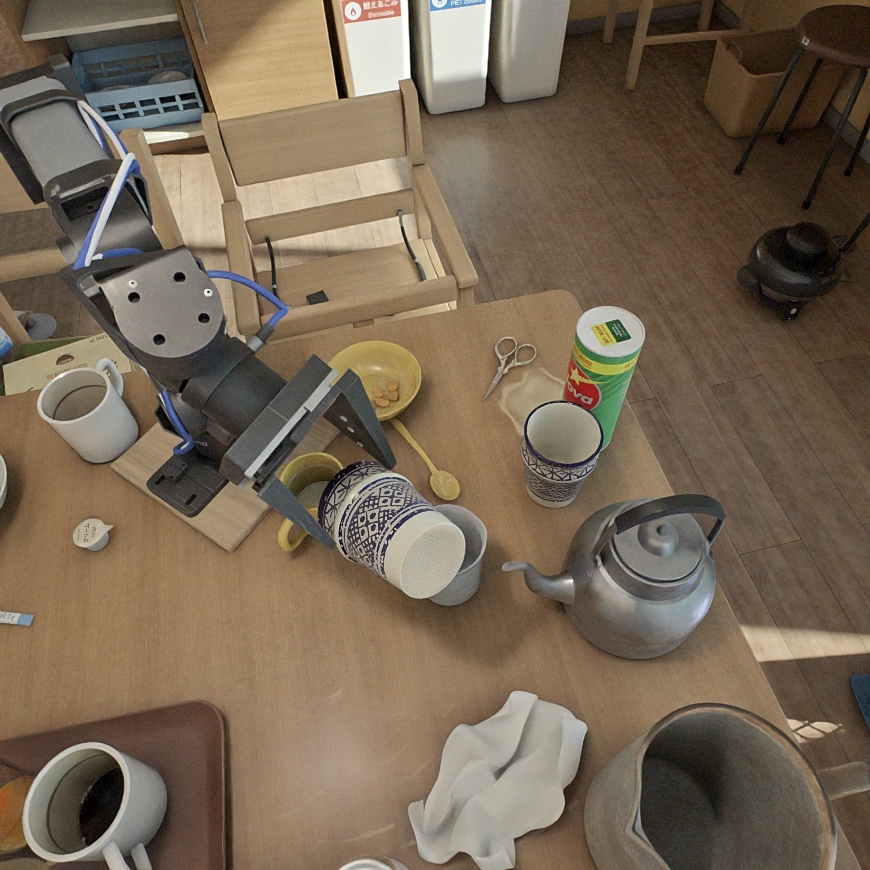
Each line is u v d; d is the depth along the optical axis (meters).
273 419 0.462
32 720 0.630
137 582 0.706
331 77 2.240
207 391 0.459
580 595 0.610
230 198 1.130
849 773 0.421
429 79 2.376
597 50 2.721
